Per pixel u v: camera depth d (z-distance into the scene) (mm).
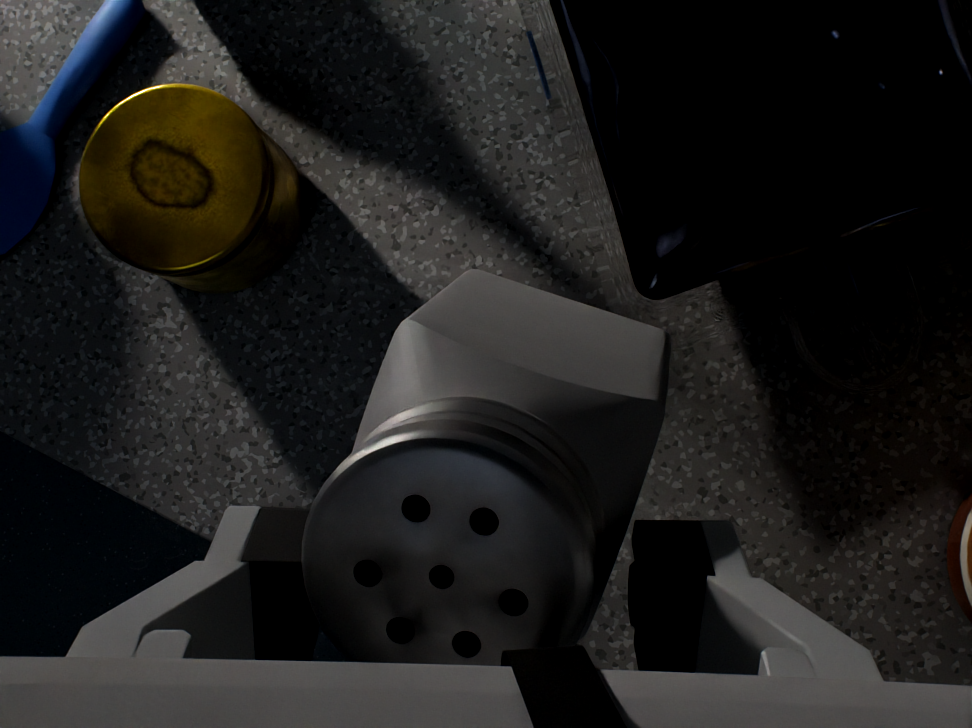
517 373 174
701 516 450
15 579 1438
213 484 479
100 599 1420
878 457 443
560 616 149
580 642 451
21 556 1440
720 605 160
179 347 487
